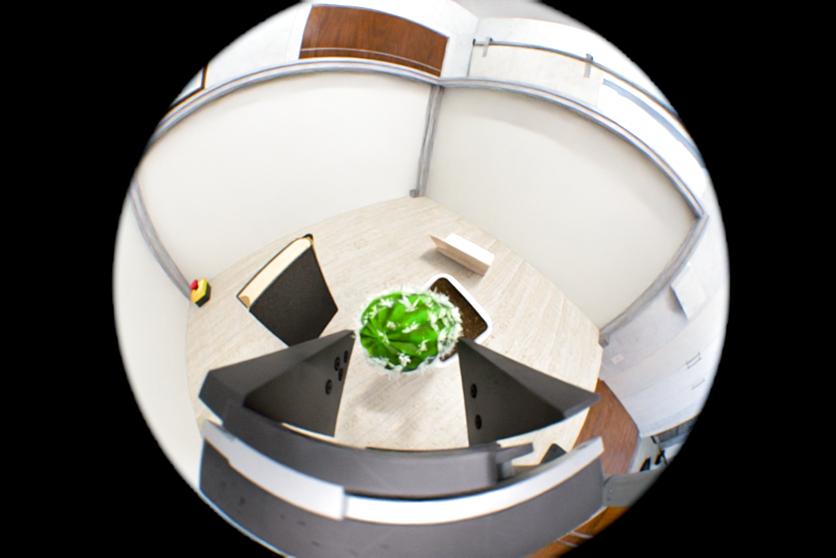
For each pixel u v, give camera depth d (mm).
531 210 513
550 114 265
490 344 383
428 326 97
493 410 58
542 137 338
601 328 432
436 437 242
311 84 213
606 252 351
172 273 164
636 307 273
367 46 288
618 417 657
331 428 63
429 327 96
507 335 403
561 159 337
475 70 615
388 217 679
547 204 457
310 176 465
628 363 722
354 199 663
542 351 379
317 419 52
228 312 306
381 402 276
